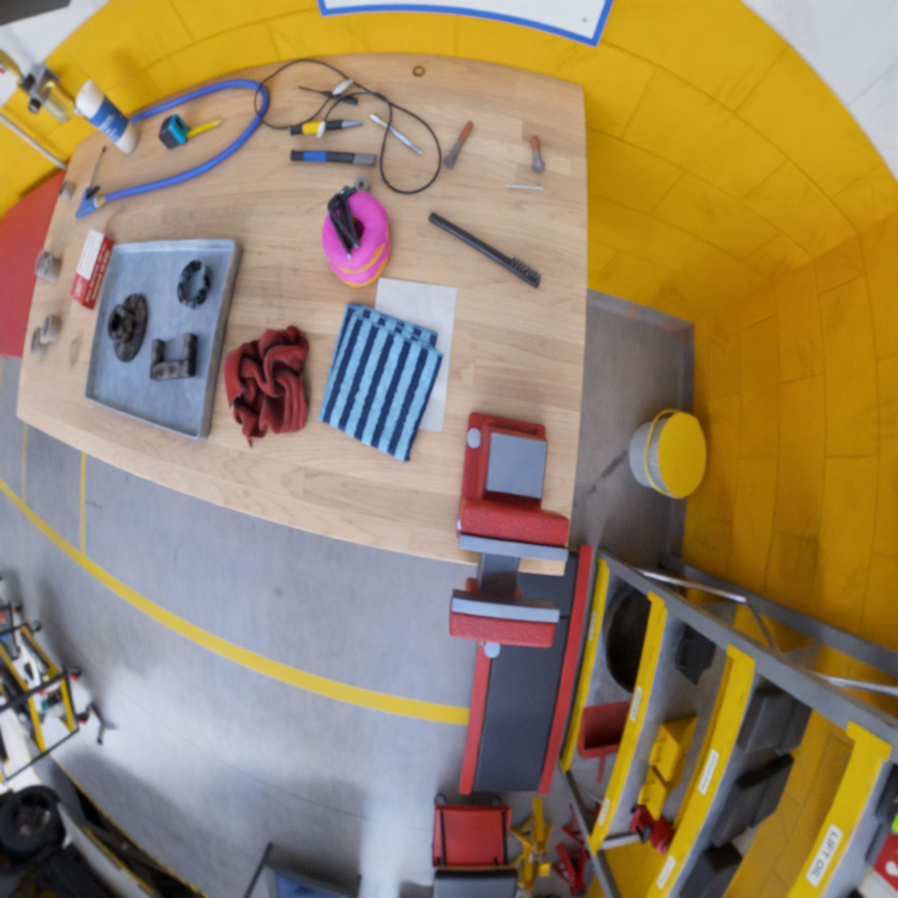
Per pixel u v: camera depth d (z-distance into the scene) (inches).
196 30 16.15
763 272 32.48
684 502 51.95
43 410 19.88
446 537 19.72
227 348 20.16
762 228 26.26
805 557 25.05
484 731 49.08
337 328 20.22
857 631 15.36
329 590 54.22
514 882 35.53
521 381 20.13
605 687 49.75
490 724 49.10
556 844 51.75
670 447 45.58
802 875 6.44
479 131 20.89
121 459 19.77
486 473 16.09
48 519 53.84
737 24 10.94
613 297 53.17
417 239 20.49
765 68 12.20
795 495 28.08
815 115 12.03
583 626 54.11
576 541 54.76
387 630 53.99
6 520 53.32
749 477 36.92
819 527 23.58
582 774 52.67
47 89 11.39
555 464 19.93
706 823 18.47
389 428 19.58
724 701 21.00
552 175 20.76
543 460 15.65
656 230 34.68
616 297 52.89
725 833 16.87
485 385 20.11
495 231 20.54
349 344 19.81
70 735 41.54
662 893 18.09
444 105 20.99
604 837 32.62
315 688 53.35
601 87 20.83
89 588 53.33
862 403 18.50
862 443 18.35
